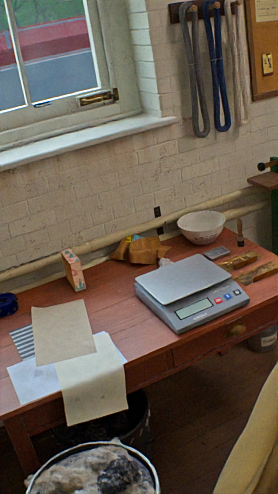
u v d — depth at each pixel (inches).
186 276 77.44
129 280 85.39
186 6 83.85
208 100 95.46
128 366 67.02
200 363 108.82
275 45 97.45
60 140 88.22
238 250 89.10
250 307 73.68
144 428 76.99
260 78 98.49
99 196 92.10
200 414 95.57
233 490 54.40
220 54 89.89
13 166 81.29
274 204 104.50
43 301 83.24
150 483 56.58
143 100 96.26
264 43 96.15
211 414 95.12
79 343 71.56
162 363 71.88
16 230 87.10
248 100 96.18
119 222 95.78
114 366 66.19
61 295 84.16
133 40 91.56
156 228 99.97
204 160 99.65
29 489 57.28
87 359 68.18
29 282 91.53
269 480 54.46
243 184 106.07
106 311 78.13
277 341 111.28
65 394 63.46
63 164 86.94
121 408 67.26
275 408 59.54
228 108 94.73
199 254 82.92
